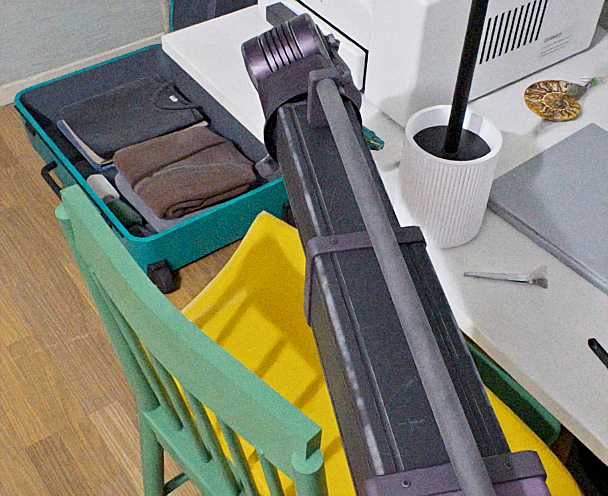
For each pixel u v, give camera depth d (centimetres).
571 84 121.1
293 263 124.3
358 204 54.1
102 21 239.8
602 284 94.0
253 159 215.9
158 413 115.0
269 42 74.3
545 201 102.0
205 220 186.7
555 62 125.7
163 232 181.4
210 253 198.8
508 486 43.0
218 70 122.8
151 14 248.3
